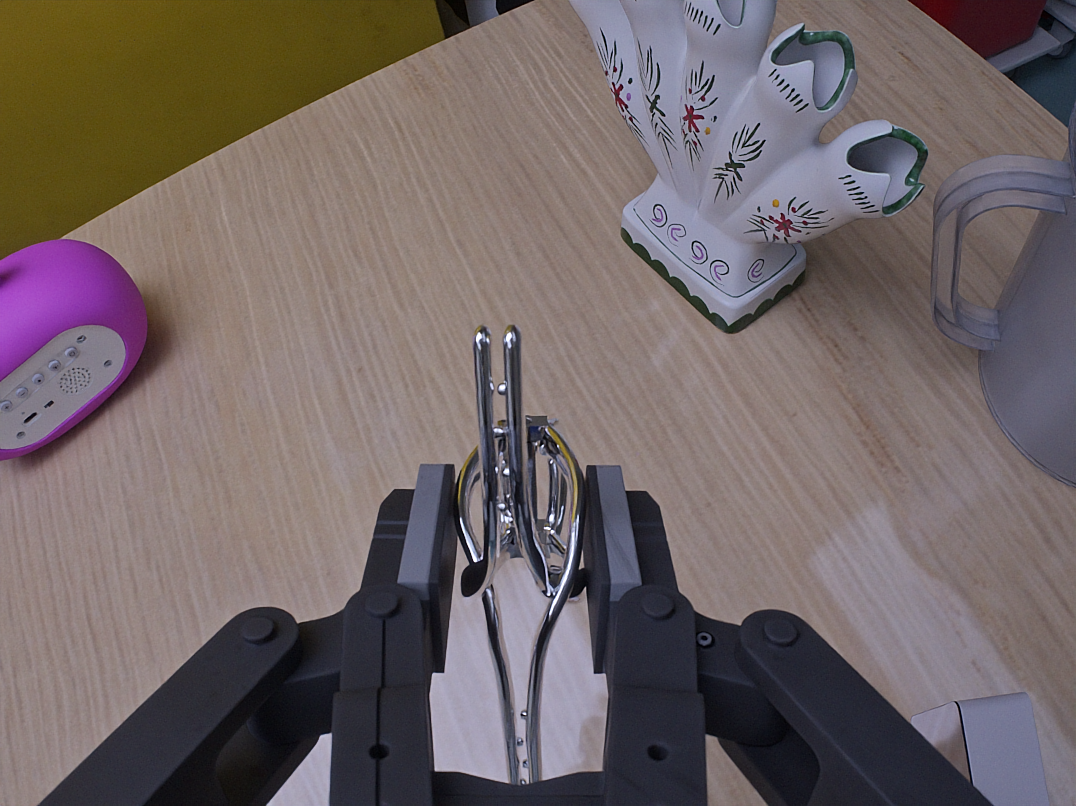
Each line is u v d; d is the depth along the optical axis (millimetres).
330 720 122
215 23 645
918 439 398
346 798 88
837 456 399
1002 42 1325
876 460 396
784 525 387
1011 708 277
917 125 494
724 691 119
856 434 404
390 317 474
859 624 360
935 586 363
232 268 509
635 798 89
